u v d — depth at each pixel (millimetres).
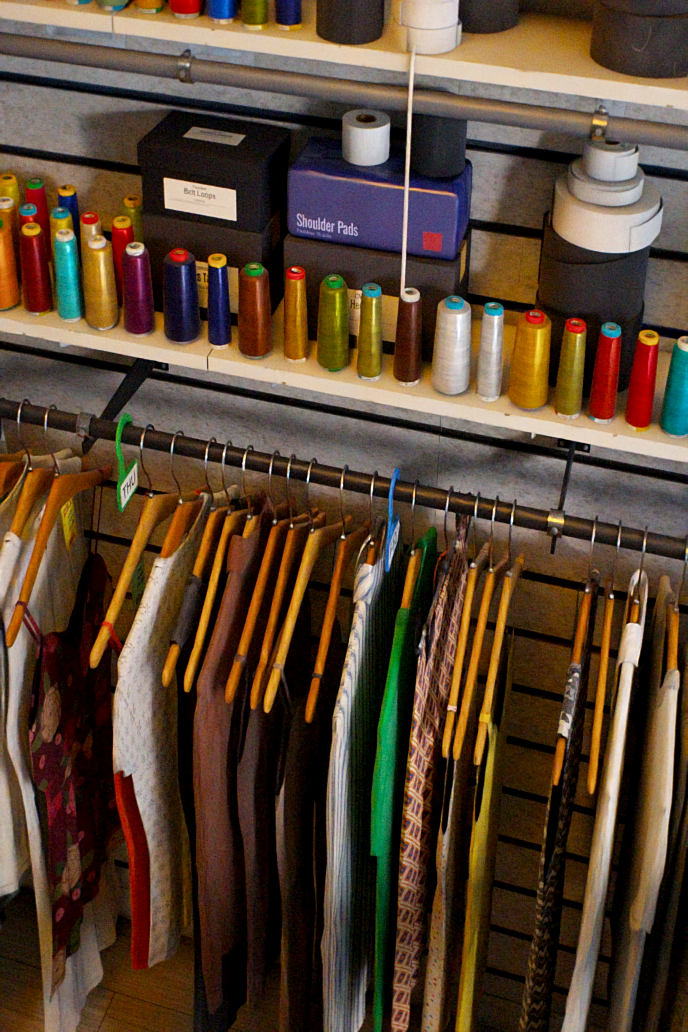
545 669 2284
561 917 2529
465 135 1834
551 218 1835
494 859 2307
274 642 2172
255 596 1924
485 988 2674
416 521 2226
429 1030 2163
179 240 1950
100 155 2093
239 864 2154
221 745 1961
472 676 1830
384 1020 2722
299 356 1902
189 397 2248
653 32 1577
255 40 1696
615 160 1743
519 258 1968
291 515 1953
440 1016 2201
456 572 1995
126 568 1968
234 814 2087
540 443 2094
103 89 2057
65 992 2470
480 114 1644
